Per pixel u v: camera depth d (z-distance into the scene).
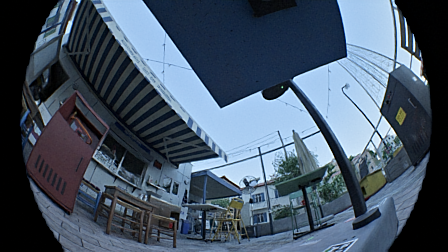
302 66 0.436
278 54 0.413
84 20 0.839
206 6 0.301
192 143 3.355
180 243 1.029
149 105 2.510
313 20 0.300
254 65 0.448
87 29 0.973
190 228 5.389
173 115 2.681
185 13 0.312
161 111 2.618
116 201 0.546
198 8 0.304
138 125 3.035
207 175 4.701
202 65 0.447
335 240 0.101
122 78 2.018
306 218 2.102
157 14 0.297
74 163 0.340
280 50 0.402
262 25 0.345
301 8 0.278
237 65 0.450
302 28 0.331
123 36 1.359
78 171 0.350
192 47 0.399
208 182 5.457
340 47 0.345
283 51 0.403
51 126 0.216
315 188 1.983
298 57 0.412
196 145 3.244
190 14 0.316
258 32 0.363
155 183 3.208
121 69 1.871
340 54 0.367
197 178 5.169
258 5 0.265
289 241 0.844
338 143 0.339
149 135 3.307
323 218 1.415
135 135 3.332
